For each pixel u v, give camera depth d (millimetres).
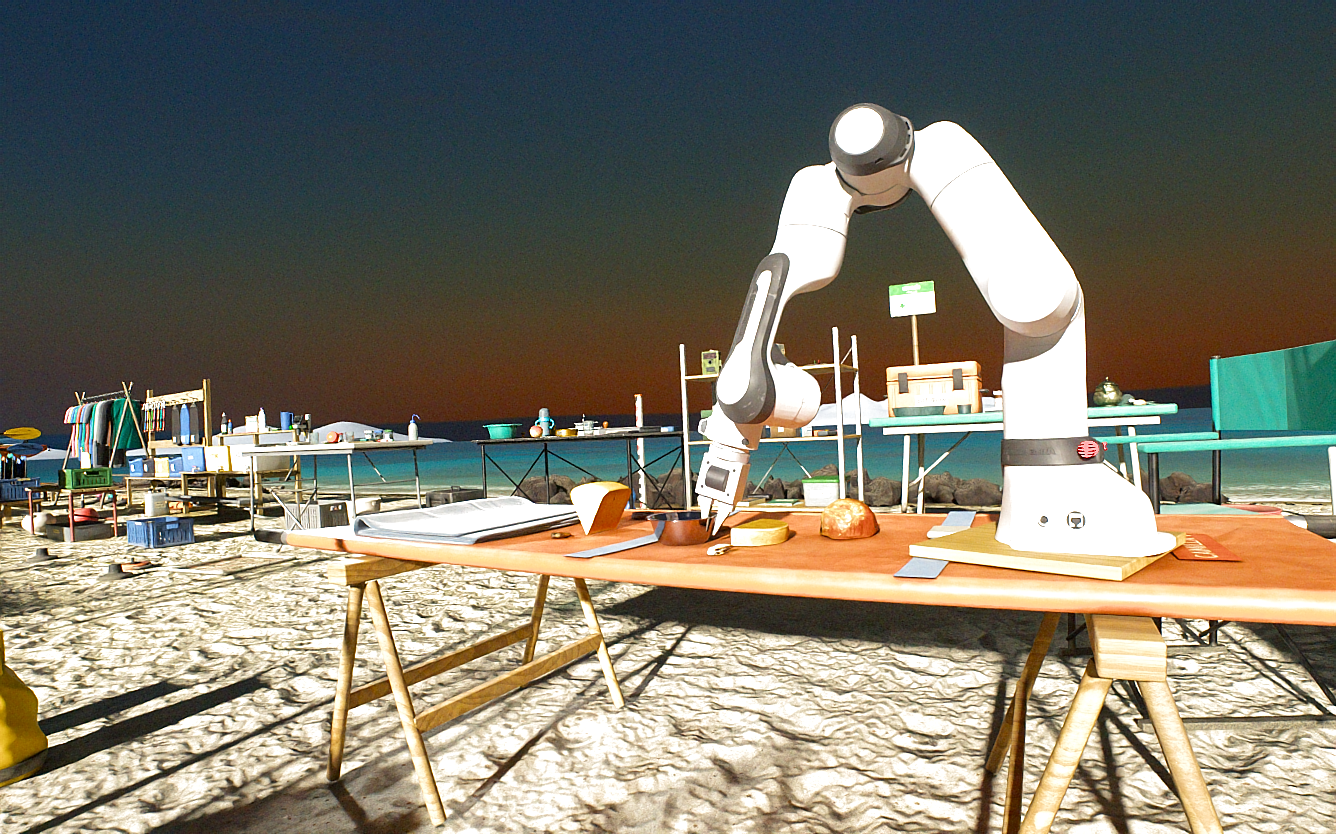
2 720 1275
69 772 1341
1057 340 874
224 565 3904
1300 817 1014
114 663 2077
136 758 1412
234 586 3289
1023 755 945
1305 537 854
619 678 1915
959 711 1555
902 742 1421
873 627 2280
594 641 1672
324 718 1648
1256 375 1625
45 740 1359
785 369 993
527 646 1811
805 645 2135
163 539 4671
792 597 2764
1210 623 1783
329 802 1242
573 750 1464
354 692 1311
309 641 2326
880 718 1552
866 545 1035
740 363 955
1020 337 902
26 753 1313
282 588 3227
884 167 919
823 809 1180
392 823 1171
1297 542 828
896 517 1275
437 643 2292
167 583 3386
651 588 3051
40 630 2480
